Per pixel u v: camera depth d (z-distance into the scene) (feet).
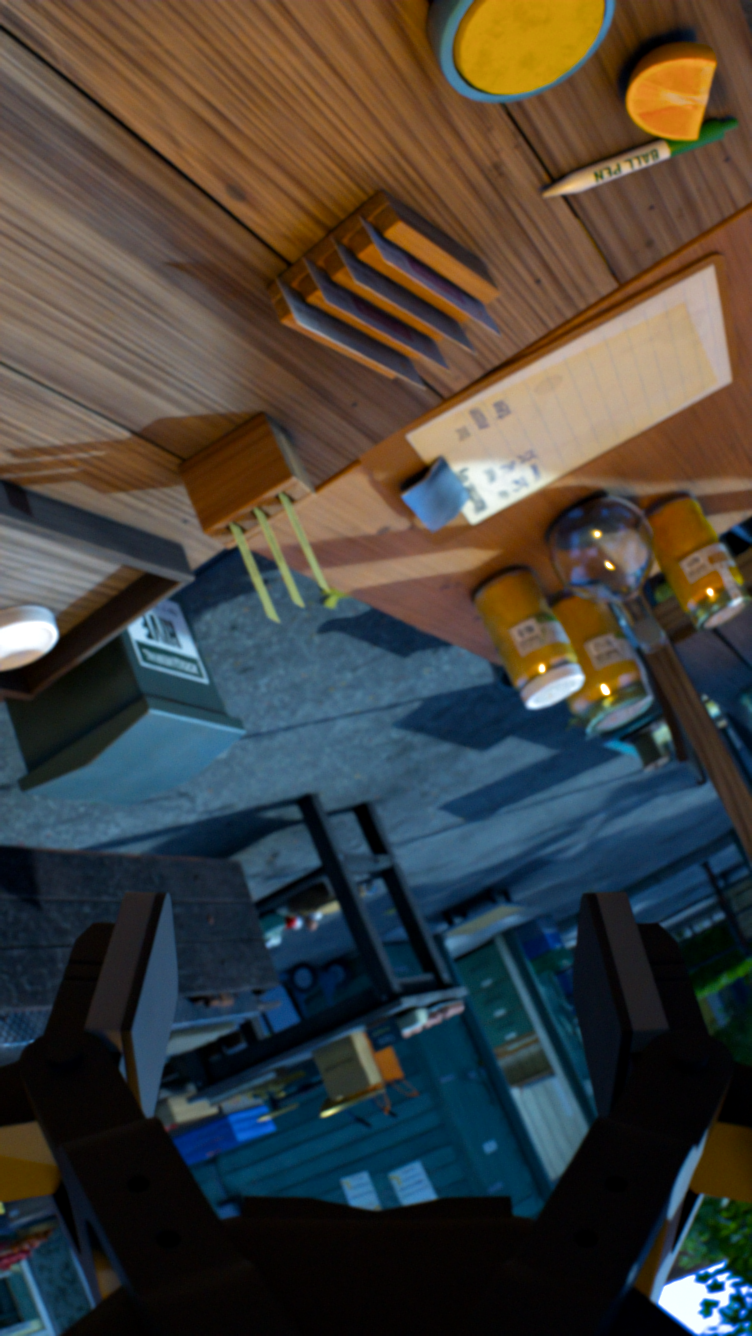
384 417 2.684
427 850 20.424
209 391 2.350
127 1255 0.387
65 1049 0.505
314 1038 14.360
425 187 2.070
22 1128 0.490
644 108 1.977
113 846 13.796
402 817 17.780
